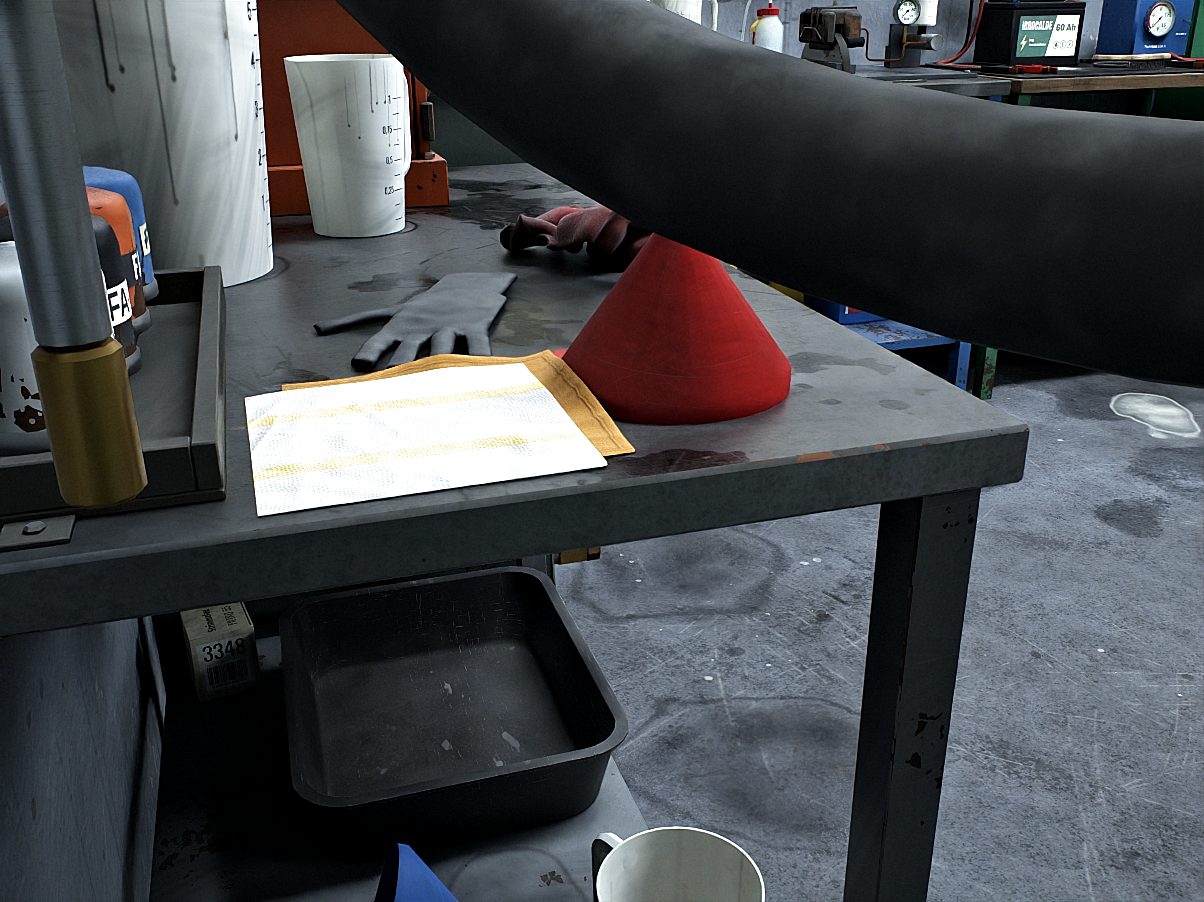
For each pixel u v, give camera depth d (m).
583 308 0.834
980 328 0.098
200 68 0.833
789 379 0.652
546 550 0.539
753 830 1.570
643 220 0.118
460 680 1.564
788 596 2.174
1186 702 1.839
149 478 0.509
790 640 2.027
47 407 0.230
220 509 0.514
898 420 0.611
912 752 0.680
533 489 0.531
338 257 1.004
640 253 0.640
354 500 0.518
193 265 0.881
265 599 1.748
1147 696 1.856
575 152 0.117
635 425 0.608
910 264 0.098
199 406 0.556
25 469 0.491
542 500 0.529
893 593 0.651
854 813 0.734
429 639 1.622
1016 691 1.873
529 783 1.250
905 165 0.097
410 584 1.604
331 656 1.582
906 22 2.951
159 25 0.805
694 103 0.108
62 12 0.791
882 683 0.677
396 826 1.222
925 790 0.696
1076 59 3.240
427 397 0.646
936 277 0.097
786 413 0.623
